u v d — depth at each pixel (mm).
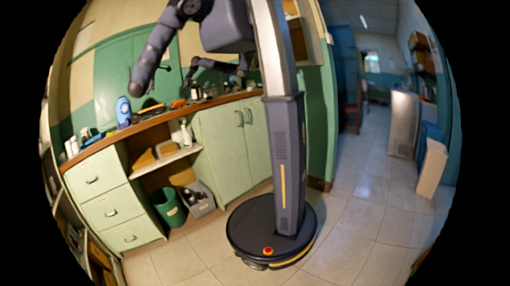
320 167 1235
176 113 848
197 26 1285
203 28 419
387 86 3435
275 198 626
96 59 626
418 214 452
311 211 805
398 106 1170
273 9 366
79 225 274
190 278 613
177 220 1066
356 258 544
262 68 473
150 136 1225
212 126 1056
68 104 474
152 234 813
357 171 1396
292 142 494
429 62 432
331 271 542
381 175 1181
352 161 1595
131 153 1108
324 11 2702
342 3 1944
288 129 479
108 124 888
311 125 1186
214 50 495
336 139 1107
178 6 283
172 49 1168
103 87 784
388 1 753
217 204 1336
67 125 501
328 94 984
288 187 558
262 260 571
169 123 1179
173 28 346
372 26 2666
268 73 458
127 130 656
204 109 996
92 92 716
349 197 1103
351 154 1741
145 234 771
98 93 756
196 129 1064
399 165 1170
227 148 1165
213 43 452
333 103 978
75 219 255
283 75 442
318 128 1144
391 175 1103
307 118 1194
